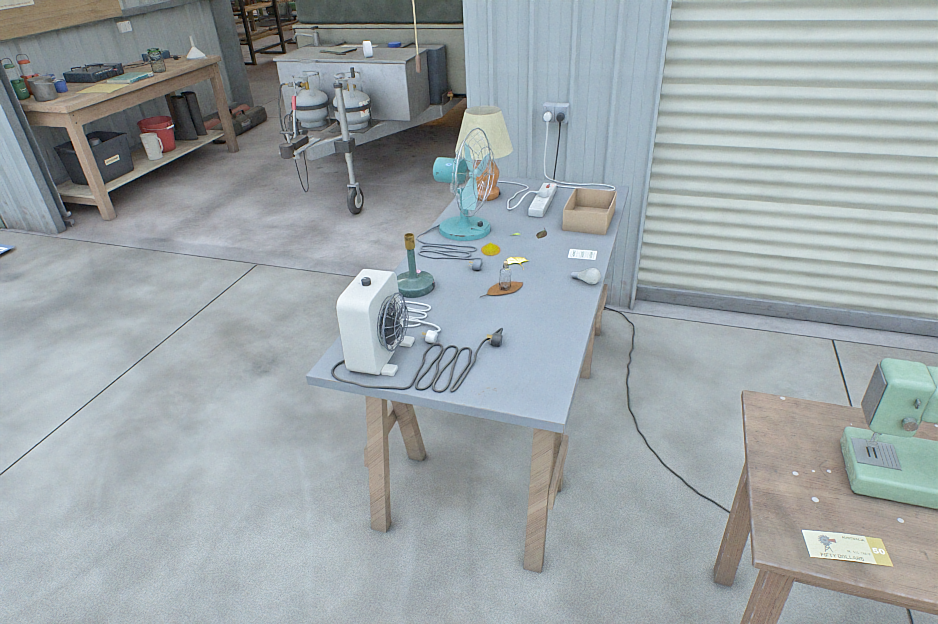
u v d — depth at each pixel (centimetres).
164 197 501.6
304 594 200.8
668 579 199.0
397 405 222.9
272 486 239.8
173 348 321.5
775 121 271.9
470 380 169.3
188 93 565.7
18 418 280.9
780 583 131.2
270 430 266.2
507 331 188.0
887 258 287.5
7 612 200.6
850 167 270.8
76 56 504.2
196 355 315.3
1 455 261.4
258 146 603.2
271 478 243.3
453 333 188.5
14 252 428.3
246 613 196.3
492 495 230.9
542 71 281.5
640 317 324.5
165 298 365.2
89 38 513.0
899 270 288.6
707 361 291.1
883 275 291.5
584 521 219.2
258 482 241.9
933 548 124.1
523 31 274.9
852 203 278.6
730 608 189.9
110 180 484.0
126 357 316.8
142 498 237.9
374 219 445.3
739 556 187.2
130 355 318.1
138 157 532.1
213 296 364.4
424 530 219.3
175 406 282.6
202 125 573.1
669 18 252.0
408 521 222.9
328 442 258.4
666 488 229.7
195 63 523.6
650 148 282.1
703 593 194.4
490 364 174.8
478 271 220.0
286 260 398.4
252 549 216.2
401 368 175.3
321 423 268.3
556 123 292.0
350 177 439.8
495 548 211.8
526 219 254.5
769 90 265.6
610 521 218.7
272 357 310.6
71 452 260.9
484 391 165.2
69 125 428.4
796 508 133.7
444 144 580.5
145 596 203.0
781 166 279.7
